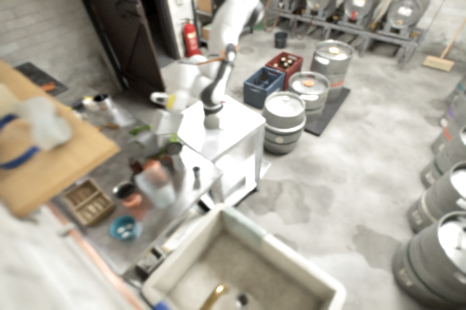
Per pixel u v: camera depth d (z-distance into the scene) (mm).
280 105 2087
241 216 1041
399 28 3200
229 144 1317
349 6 3206
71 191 1009
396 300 1497
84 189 1037
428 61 3238
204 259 1140
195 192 1016
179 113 974
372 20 3520
